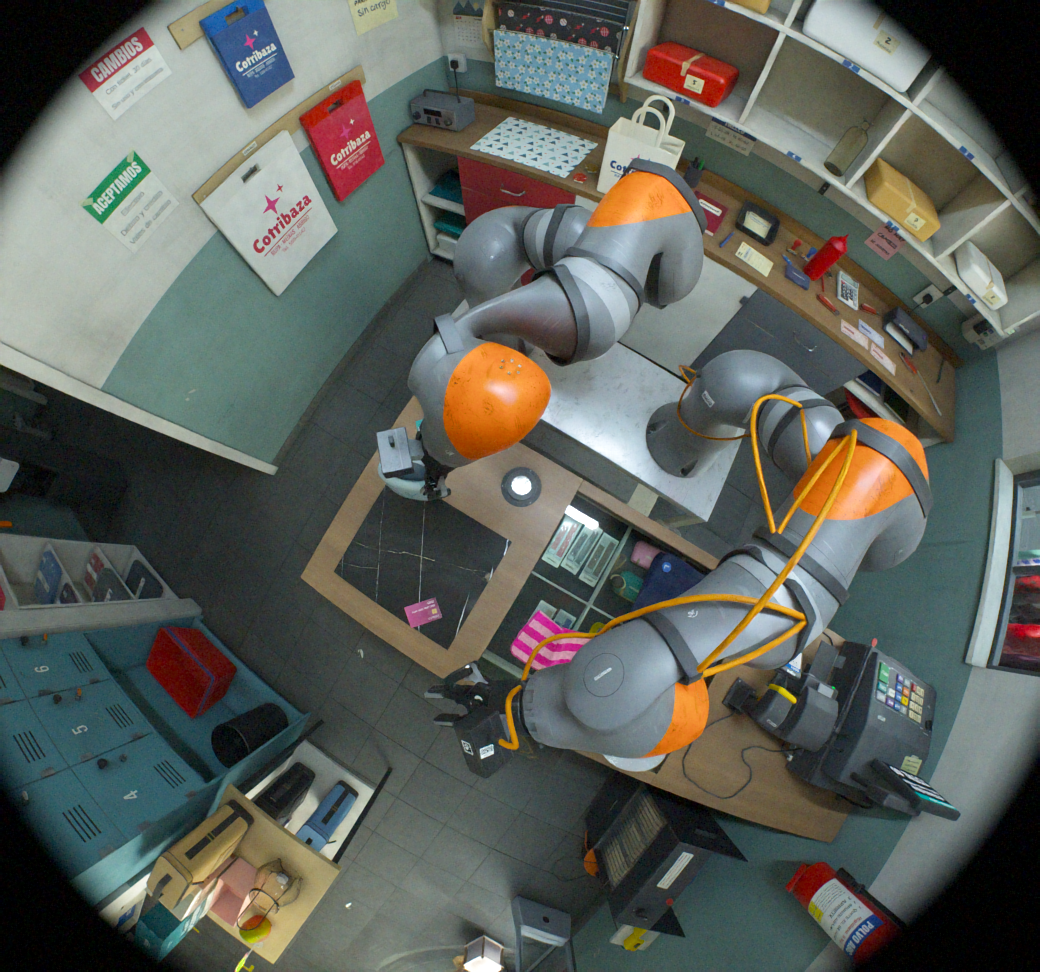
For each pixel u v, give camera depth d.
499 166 1.245
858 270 1.088
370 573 0.887
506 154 1.231
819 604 0.289
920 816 0.501
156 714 1.158
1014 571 0.632
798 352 1.256
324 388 1.942
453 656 0.849
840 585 0.284
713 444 0.844
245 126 0.753
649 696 0.287
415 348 2.032
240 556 1.793
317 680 1.665
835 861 0.634
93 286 0.636
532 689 0.390
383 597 0.875
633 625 0.344
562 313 0.406
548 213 0.581
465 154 1.251
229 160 0.782
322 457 1.905
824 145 0.783
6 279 0.401
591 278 0.402
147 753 0.779
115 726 0.762
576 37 0.839
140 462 1.912
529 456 0.948
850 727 0.654
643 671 0.299
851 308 1.092
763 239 1.111
